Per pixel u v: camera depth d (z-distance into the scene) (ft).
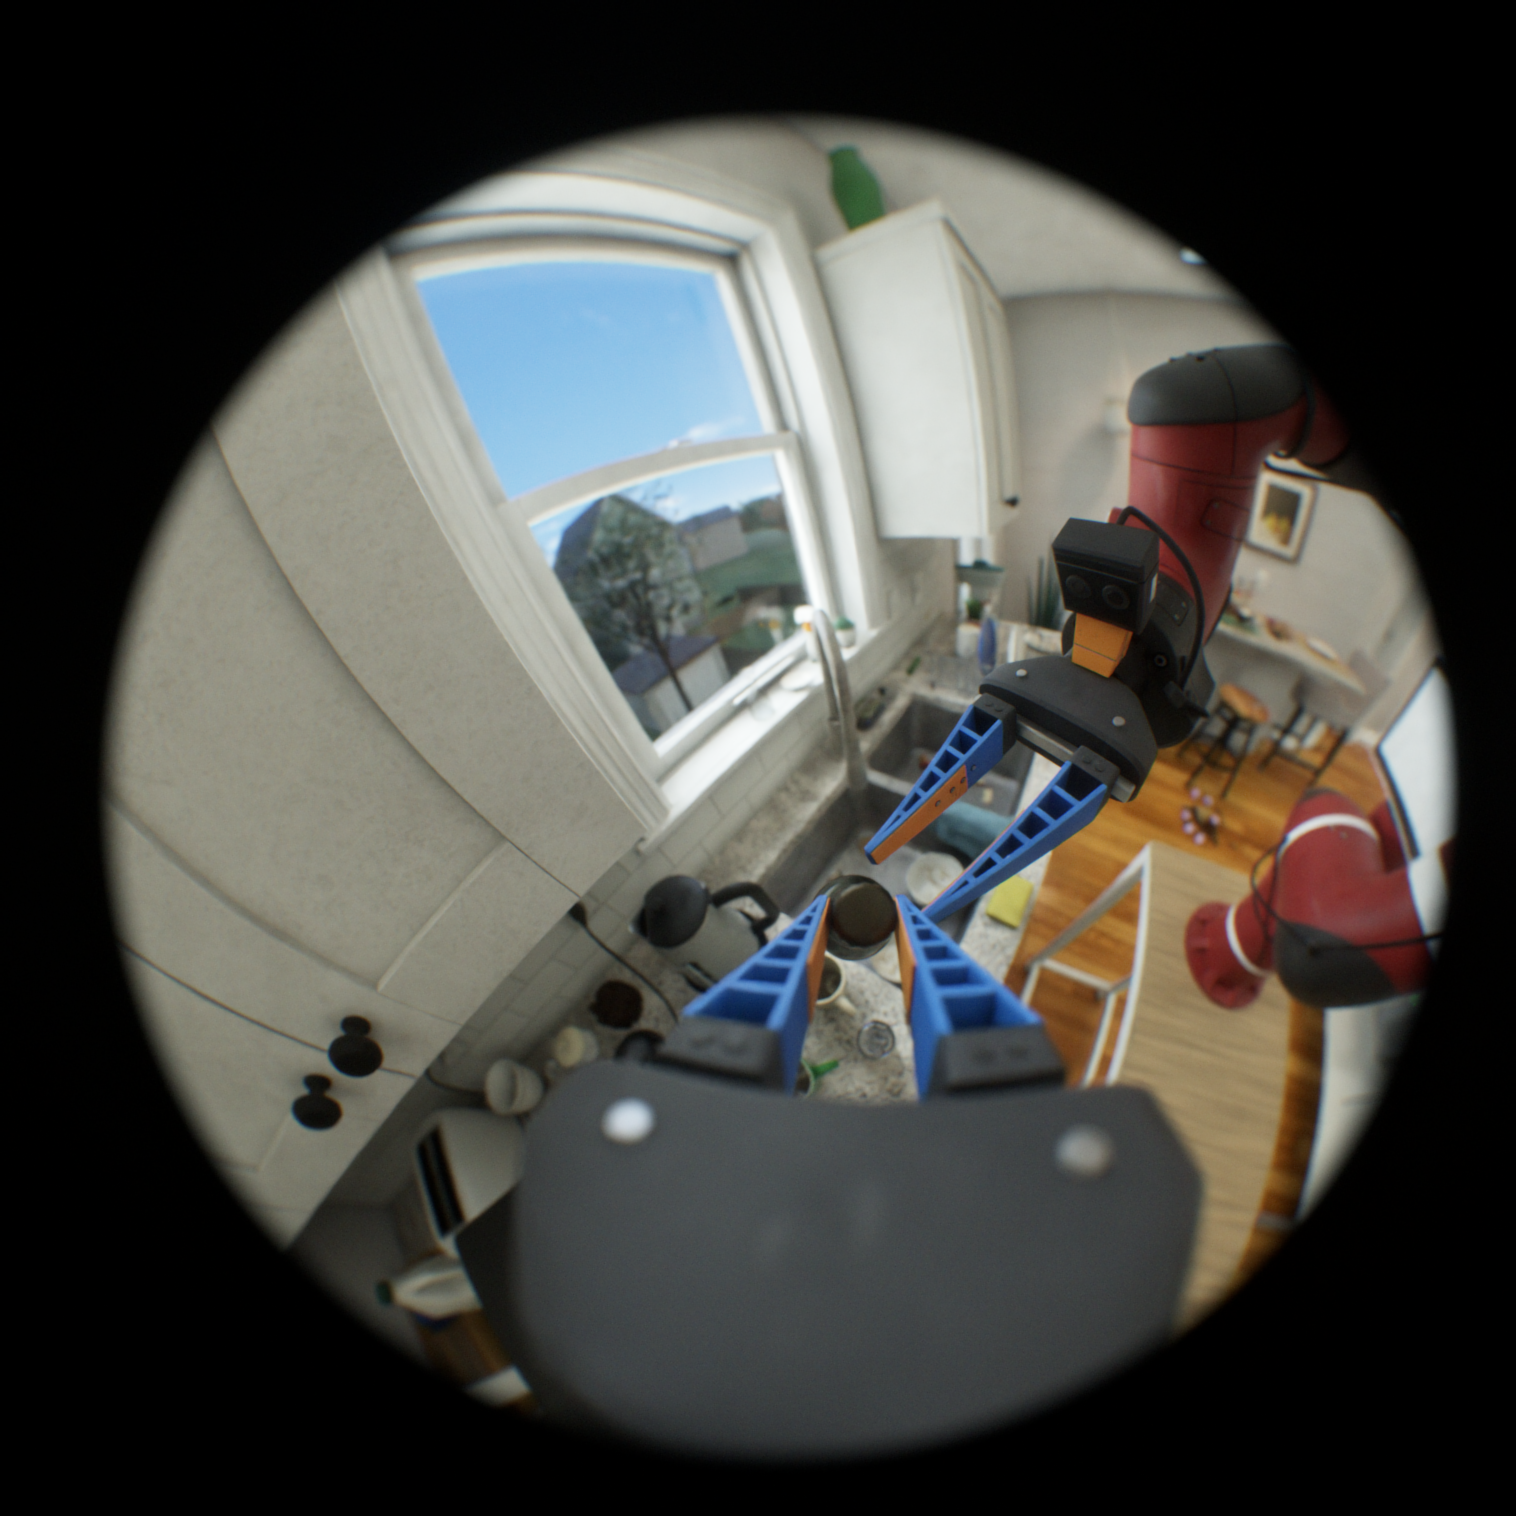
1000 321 1.231
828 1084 1.412
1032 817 0.415
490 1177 0.857
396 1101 0.372
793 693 2.722
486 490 1.007
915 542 3.276
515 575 1.047
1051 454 4.265
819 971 0.359
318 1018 0.254
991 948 1.645
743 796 2.626
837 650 1.679
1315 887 0.325
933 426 1.652
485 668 0.428
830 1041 1.567
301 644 0.202
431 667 0.361
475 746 0.454
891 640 3.555
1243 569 2.712
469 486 0.745
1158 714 0.447
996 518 2.164
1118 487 3.787
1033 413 3.822
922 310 0.964
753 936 1.905
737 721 2.652
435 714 0.388
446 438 0.581
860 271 0.856
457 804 0.471
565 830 0.634
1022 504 5.540
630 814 0.746
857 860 3.172
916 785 0.532
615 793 0.700
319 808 0.276
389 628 0.291
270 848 0.209
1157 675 0.401
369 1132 0.296
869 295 1.003
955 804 2.468
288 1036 0.195
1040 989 3.443
